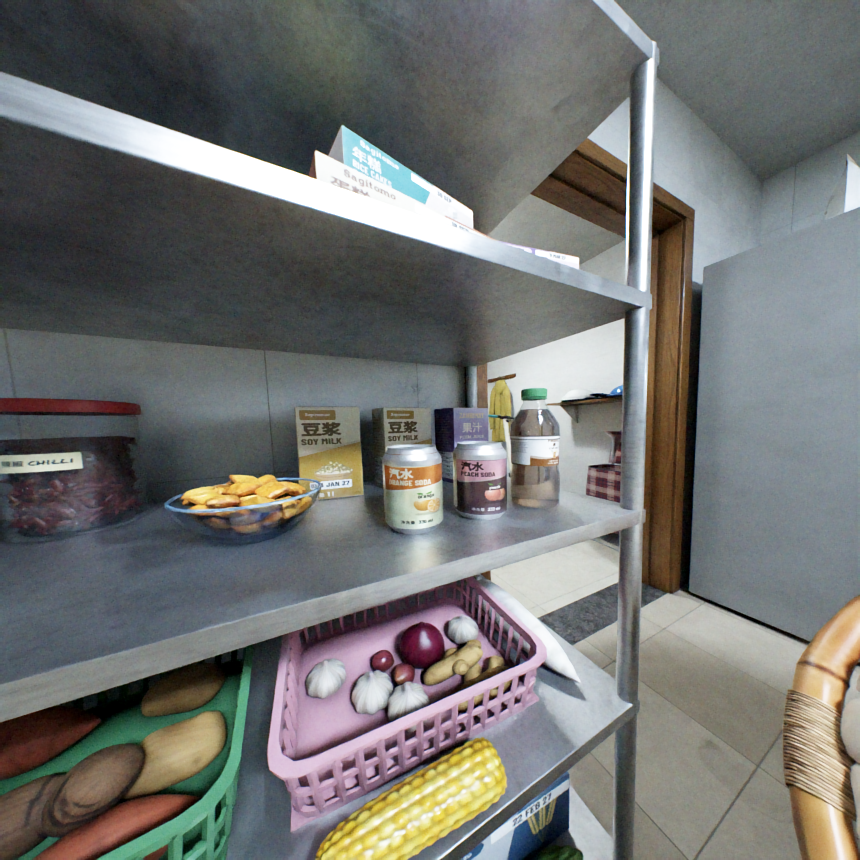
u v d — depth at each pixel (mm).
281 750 272
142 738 342
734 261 997
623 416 357
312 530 307
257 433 501
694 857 479
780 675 812
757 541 992
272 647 483
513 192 486
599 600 1167
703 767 602
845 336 809
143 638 153
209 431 470
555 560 1509
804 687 277
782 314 909
